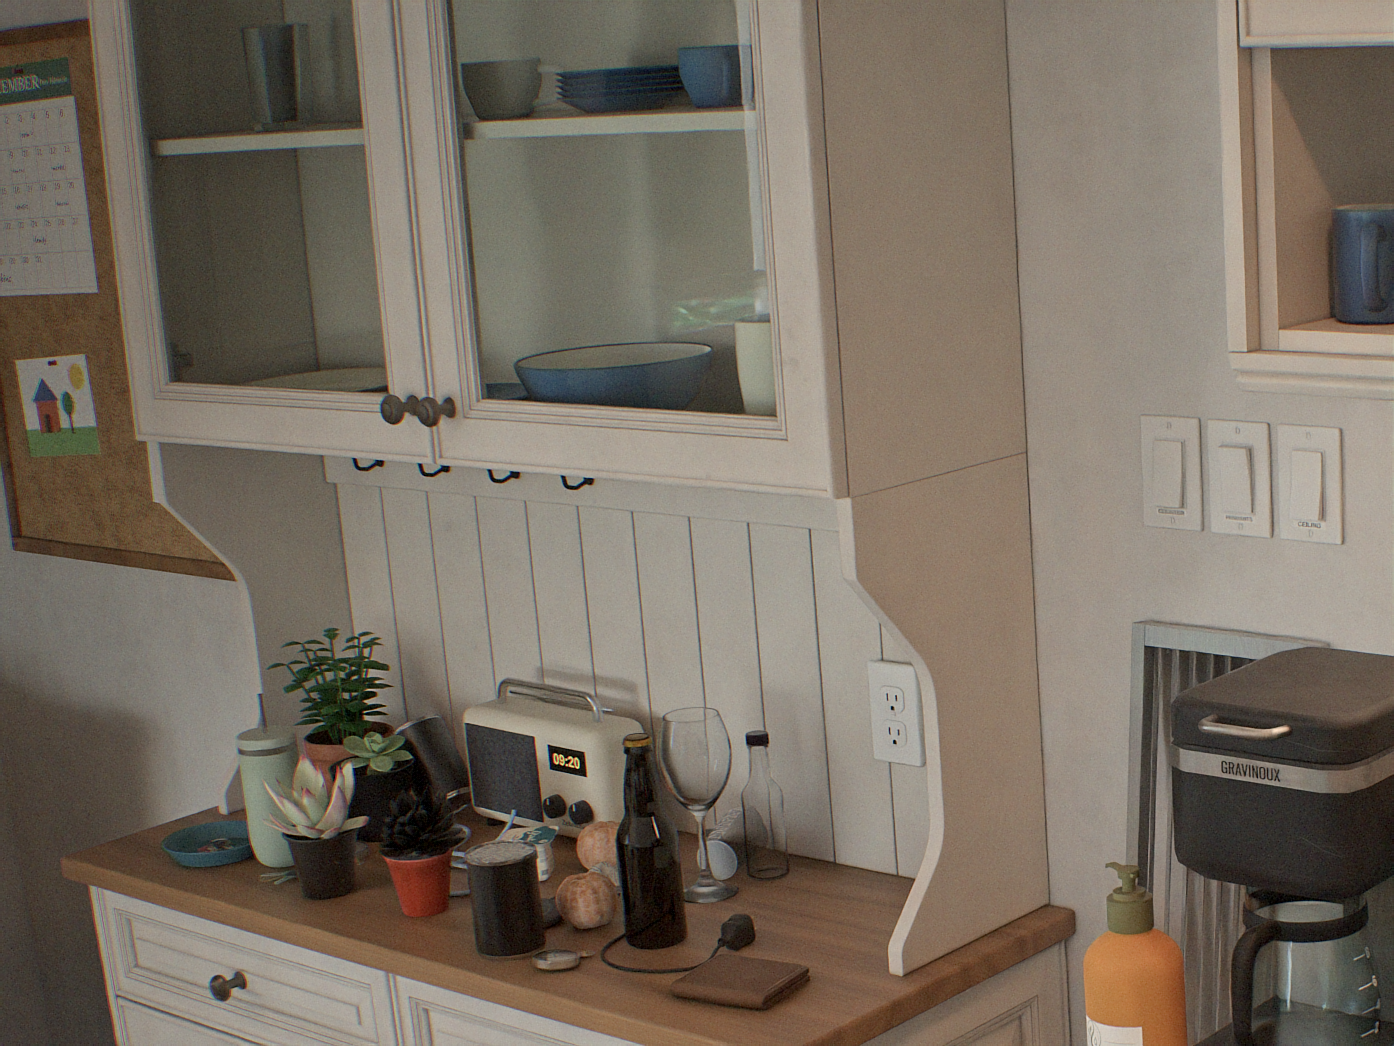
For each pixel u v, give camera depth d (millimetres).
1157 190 2436
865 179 2346
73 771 3863
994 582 2594
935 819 2584
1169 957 1987
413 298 2647
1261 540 2475
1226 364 2444
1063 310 2538
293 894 2875
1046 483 2608
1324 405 2394
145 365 2971
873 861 2873
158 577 3584
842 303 2344
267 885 2909
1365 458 2384
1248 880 2022
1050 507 2613
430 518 3168
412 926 2755
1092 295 2513
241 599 3475
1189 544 2526
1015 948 2651
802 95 2269
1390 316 2079
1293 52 2040
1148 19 2390
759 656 2895
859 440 2391
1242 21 1992
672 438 2479
